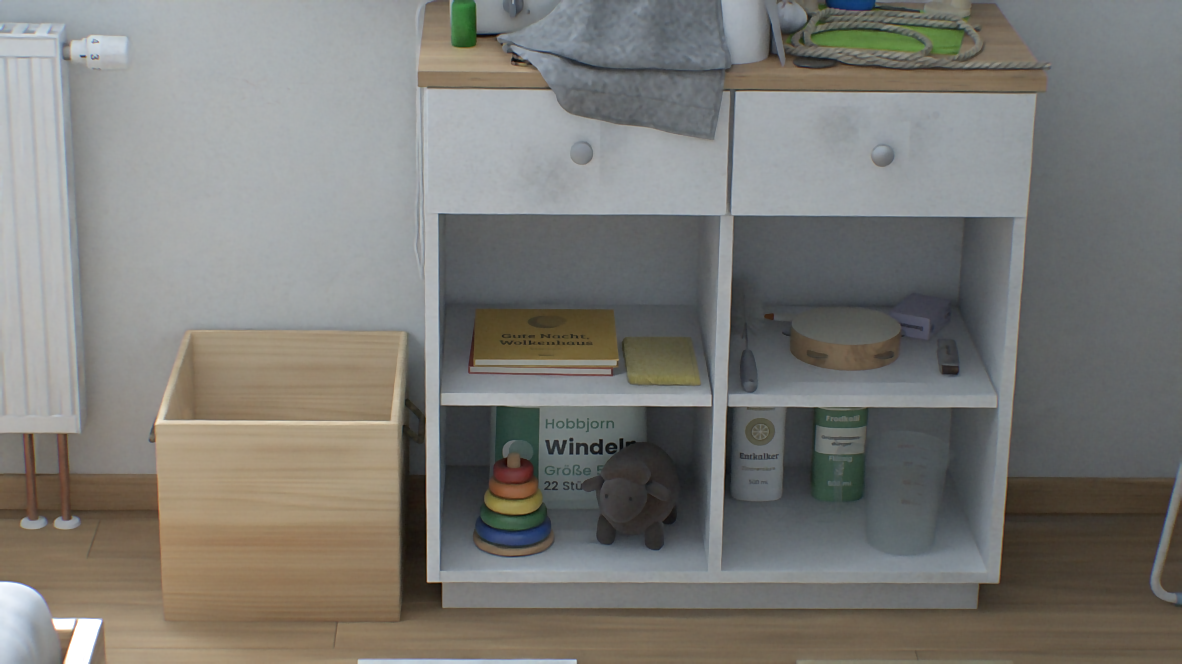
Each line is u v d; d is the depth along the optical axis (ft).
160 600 12.465
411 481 13.371
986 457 12.336
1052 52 12.723
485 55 11.568
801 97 11.411
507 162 11.477
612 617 12.377
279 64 12.639
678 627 12.293
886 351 12.322
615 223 12.922
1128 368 13.306
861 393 12.028
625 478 12.140
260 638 12.125
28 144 12.427
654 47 11.295
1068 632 12.309
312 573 12.202
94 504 13.368
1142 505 13.529
